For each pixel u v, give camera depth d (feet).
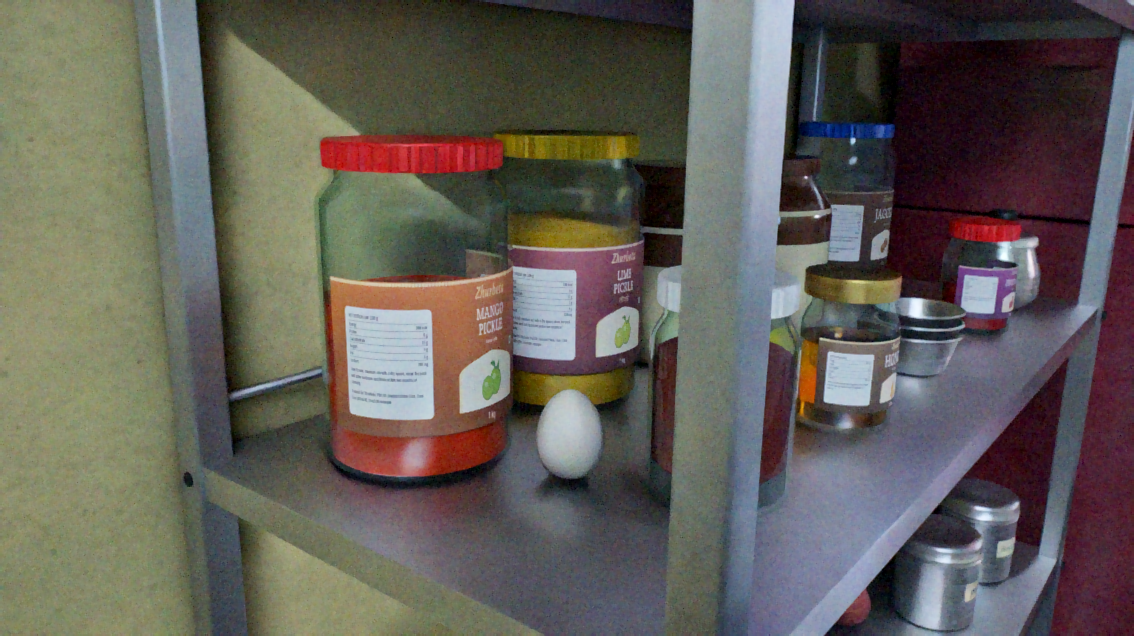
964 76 3.875
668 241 2.409
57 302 1.620
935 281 4.108
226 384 1.814
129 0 1.634
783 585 1.393
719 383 0.990
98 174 1.640
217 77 1.791
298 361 2.057
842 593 1.427
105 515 1.755
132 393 1.758
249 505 1.710
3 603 1.631
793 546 1.515
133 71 1.660
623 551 1.490
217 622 1.887
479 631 1.345
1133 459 3.734
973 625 3.122
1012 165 3.820
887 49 4.679
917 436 2.020
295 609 2.168
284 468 1.797
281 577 2.119
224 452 1.834
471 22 2.313
